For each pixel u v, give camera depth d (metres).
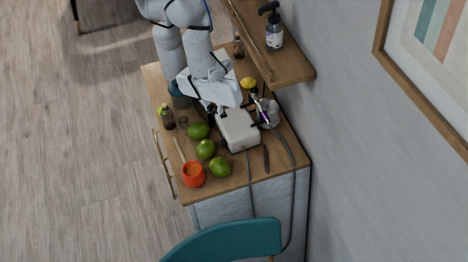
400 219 0.920
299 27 1.144
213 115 1.450
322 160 1.278
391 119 0.831
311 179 1.441
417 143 0.771
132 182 2.361
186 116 1.526
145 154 2.473
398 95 0.783
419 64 0.677
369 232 1.102
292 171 1.366
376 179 0.970
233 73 1.637
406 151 0.814
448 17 0.590
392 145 0.857
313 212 1.538
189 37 1.124
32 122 2.697
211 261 1.316
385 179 0.929
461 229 0.727
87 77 2.914
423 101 0.680
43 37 3.215
